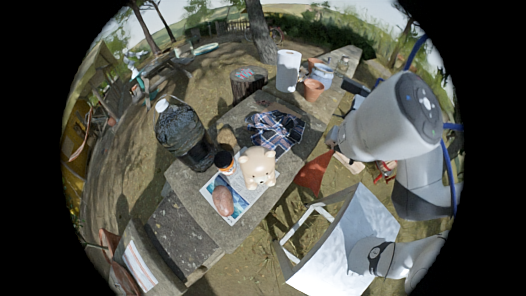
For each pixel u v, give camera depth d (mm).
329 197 618
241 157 291
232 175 451
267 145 490
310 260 279
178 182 435
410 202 67
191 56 3039
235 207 397
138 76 1460
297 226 790
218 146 511
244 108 614
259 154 304
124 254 203
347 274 223
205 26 5067
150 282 173
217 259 539
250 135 533
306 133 536
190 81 2154
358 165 1049
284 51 513
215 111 1623
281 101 637
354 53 1581
